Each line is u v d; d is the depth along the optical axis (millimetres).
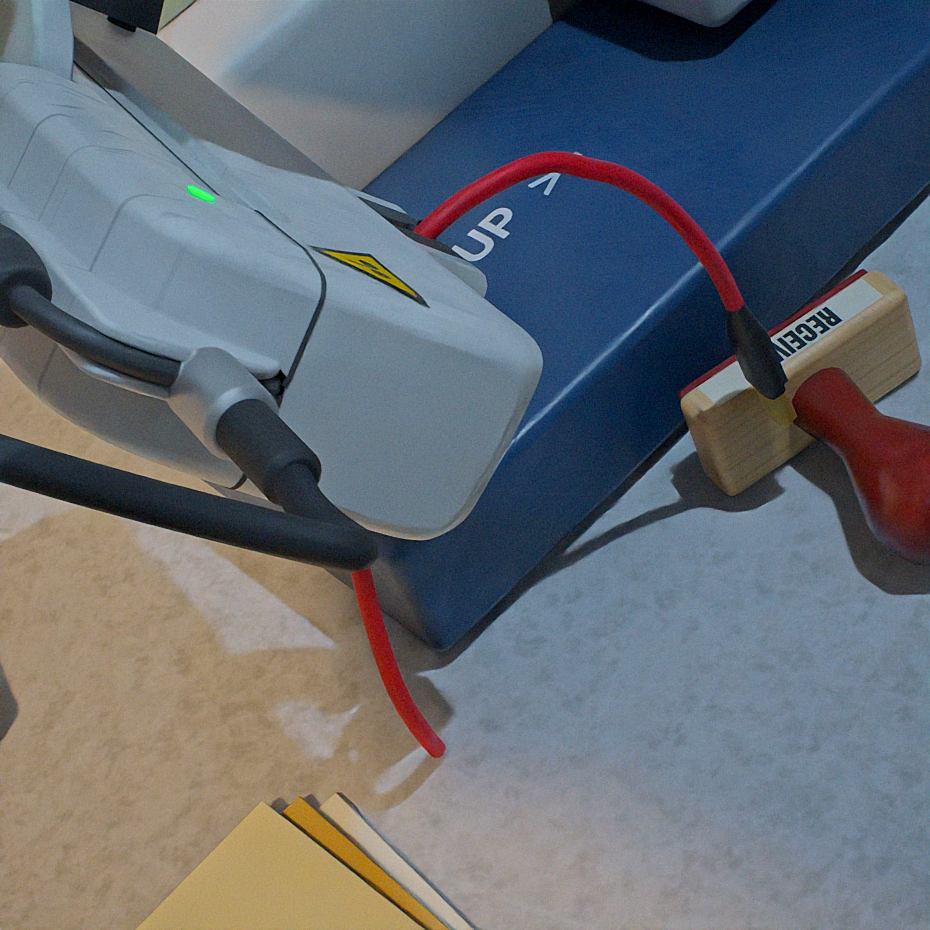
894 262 575
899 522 490
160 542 593
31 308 281
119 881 522
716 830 480
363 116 585
